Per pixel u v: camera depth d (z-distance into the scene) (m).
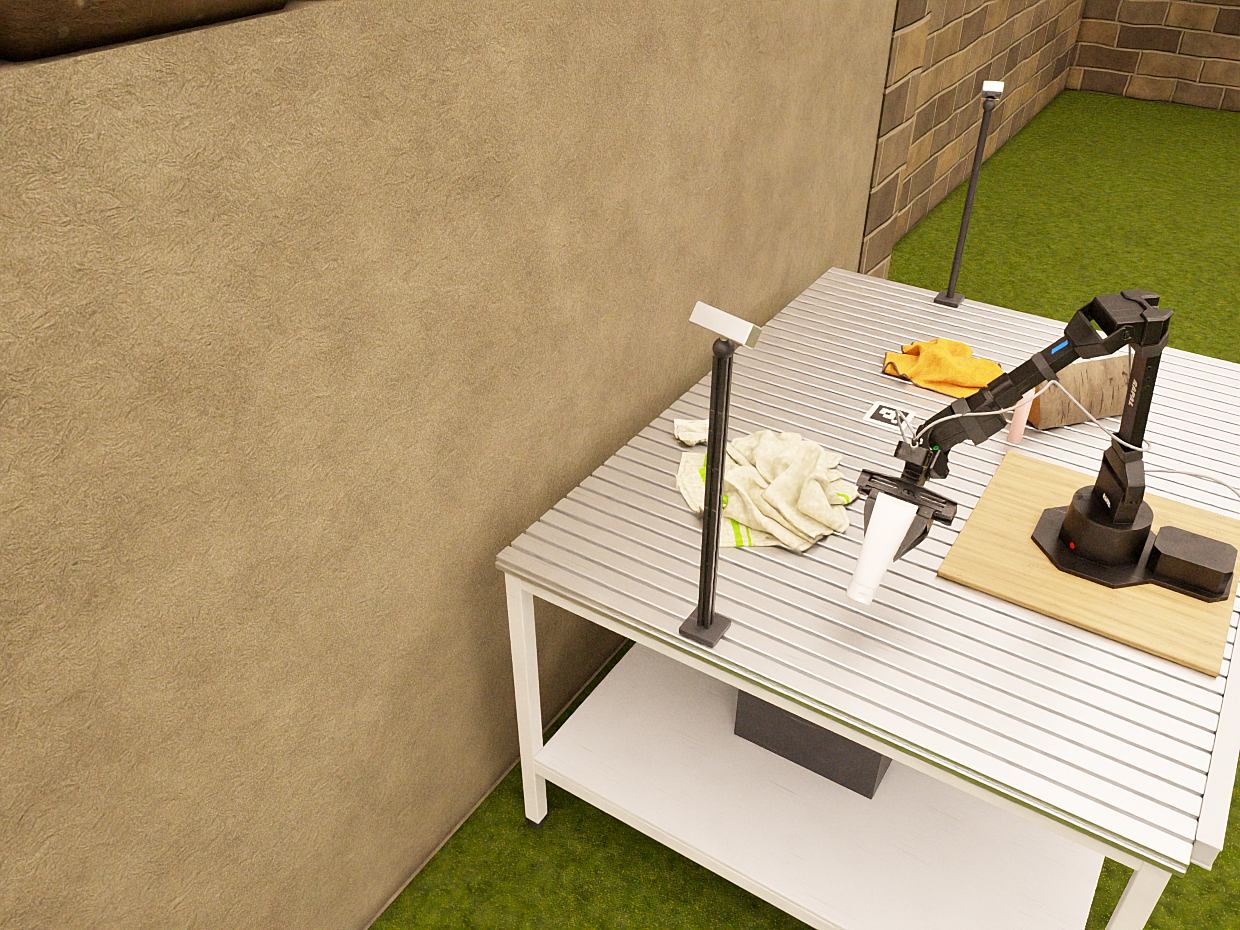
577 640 2.291
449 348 1.567
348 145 1.268
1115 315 1.416
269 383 1.281
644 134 1.854
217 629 1.338
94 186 1.008
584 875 1.987
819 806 1.850
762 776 1.904
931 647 1.500
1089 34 6.661
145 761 1.304
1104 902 1.945
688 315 2.249
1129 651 1.495
